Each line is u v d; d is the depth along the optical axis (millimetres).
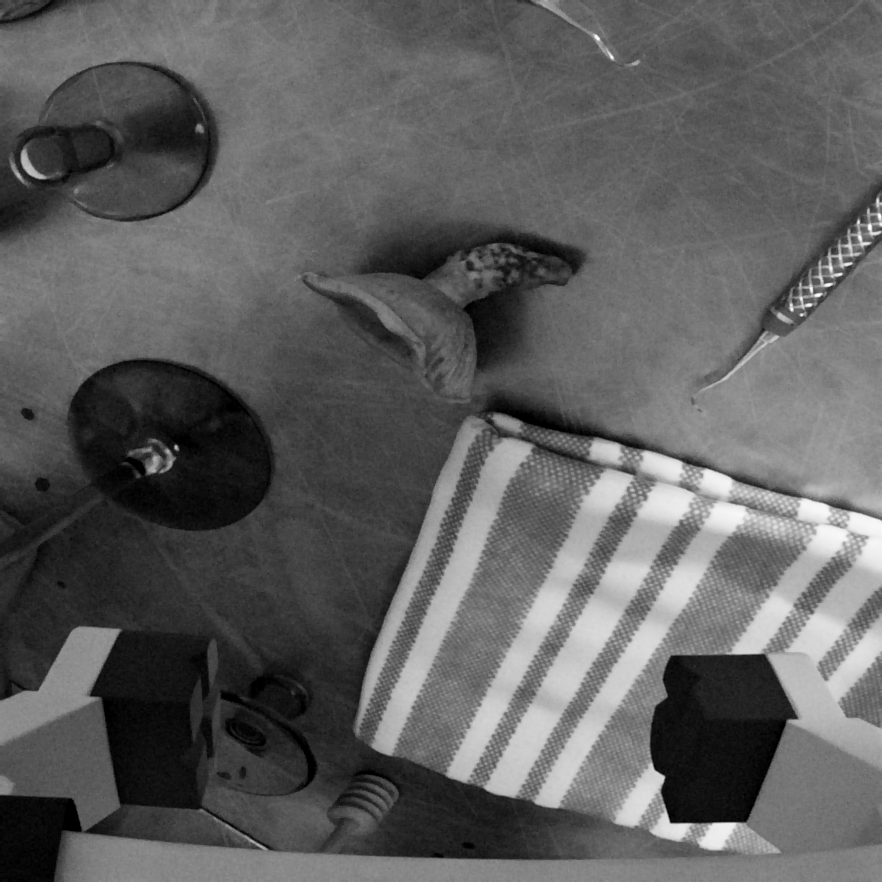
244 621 425
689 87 281
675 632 351
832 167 279
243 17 309
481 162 310
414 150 314
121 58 327
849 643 333
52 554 442
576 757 386
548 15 283
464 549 349
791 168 283
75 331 383
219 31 313
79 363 390
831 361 305
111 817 464
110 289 370
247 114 324
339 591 402
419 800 446
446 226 323
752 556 325
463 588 359
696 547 329
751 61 272
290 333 356
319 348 356
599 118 293
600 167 300
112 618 449
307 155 325
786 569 324
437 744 397
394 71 304
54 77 337
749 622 339
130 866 69
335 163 324
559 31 284
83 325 381
